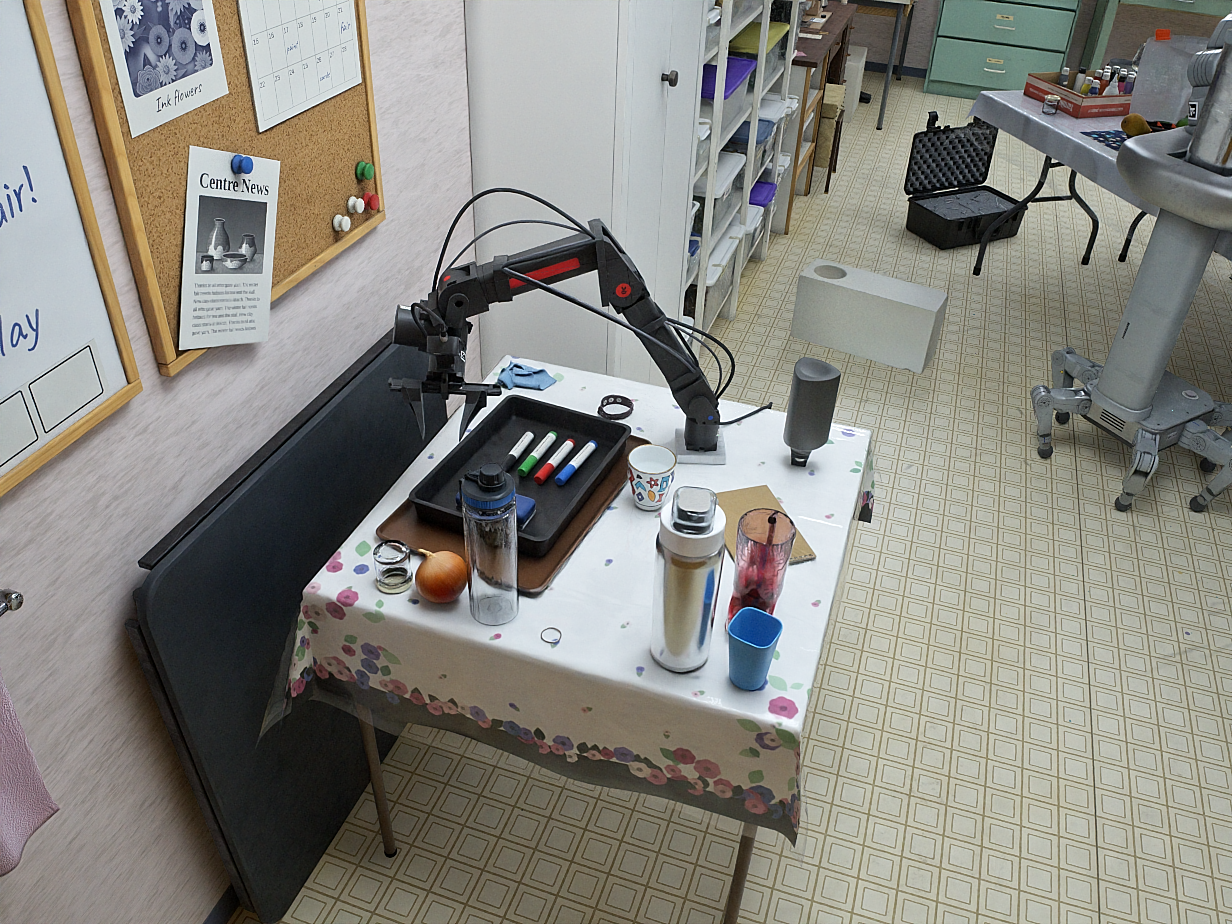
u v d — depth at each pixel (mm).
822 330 3592
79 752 1335
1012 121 3656
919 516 2839
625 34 1839
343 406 1670
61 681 1275
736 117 3159
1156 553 2738
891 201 4819
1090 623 2507
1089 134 3414
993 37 6079
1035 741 2198
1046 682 2341
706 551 1229
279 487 1536
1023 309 3929
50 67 1026
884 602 2549
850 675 2344
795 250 4301
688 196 2601
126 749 1432
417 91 1818
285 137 1453
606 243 1473
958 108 6178
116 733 1403
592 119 1955
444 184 2006
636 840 1973
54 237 1092
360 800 2024
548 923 1824
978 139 4494
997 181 5120
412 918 1822
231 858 1642
